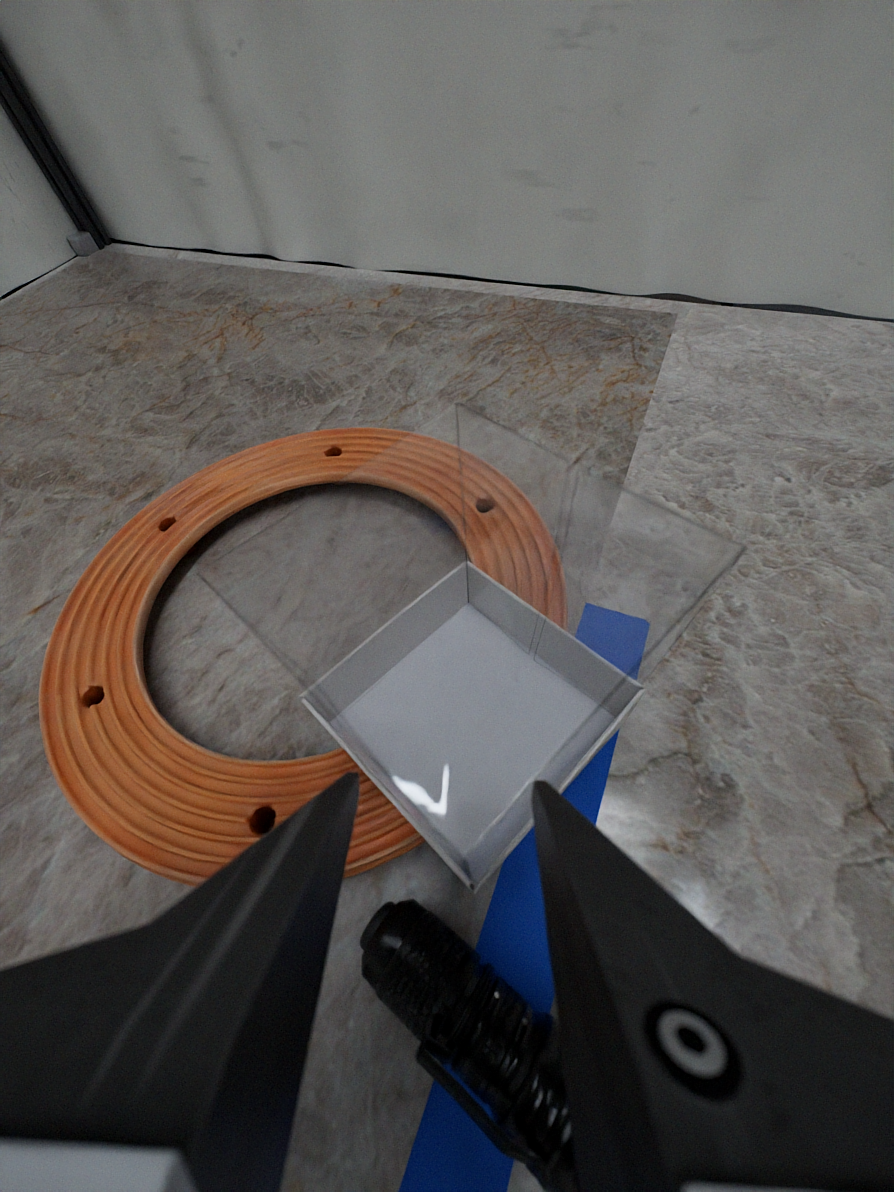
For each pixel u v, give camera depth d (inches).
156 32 14.55
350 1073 5.67
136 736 7.48
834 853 6.48
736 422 11.35
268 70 14.18
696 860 6.57
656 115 11.68
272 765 6.97
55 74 16.64
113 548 9.80
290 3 12.66
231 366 14.69
